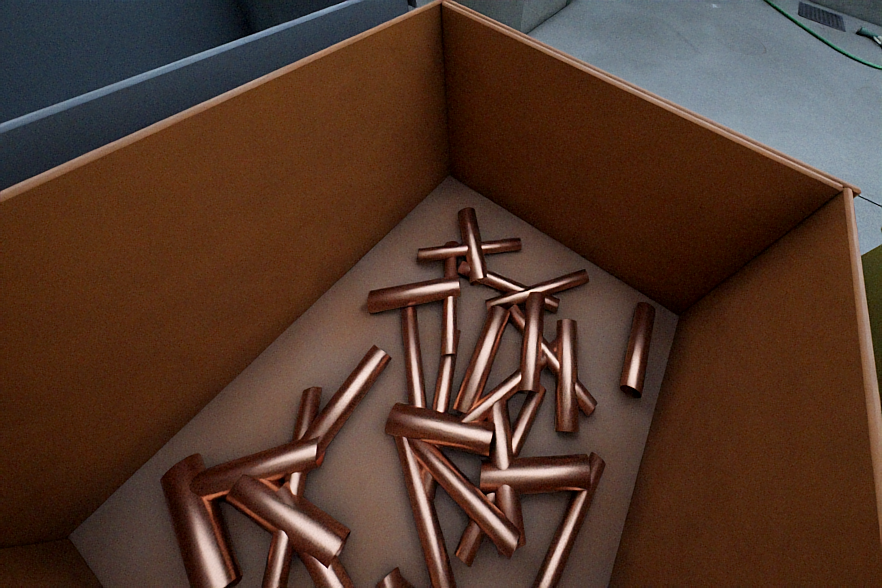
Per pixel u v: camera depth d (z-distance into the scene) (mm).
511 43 306
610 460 319
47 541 232
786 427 181
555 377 356
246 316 292
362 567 255
